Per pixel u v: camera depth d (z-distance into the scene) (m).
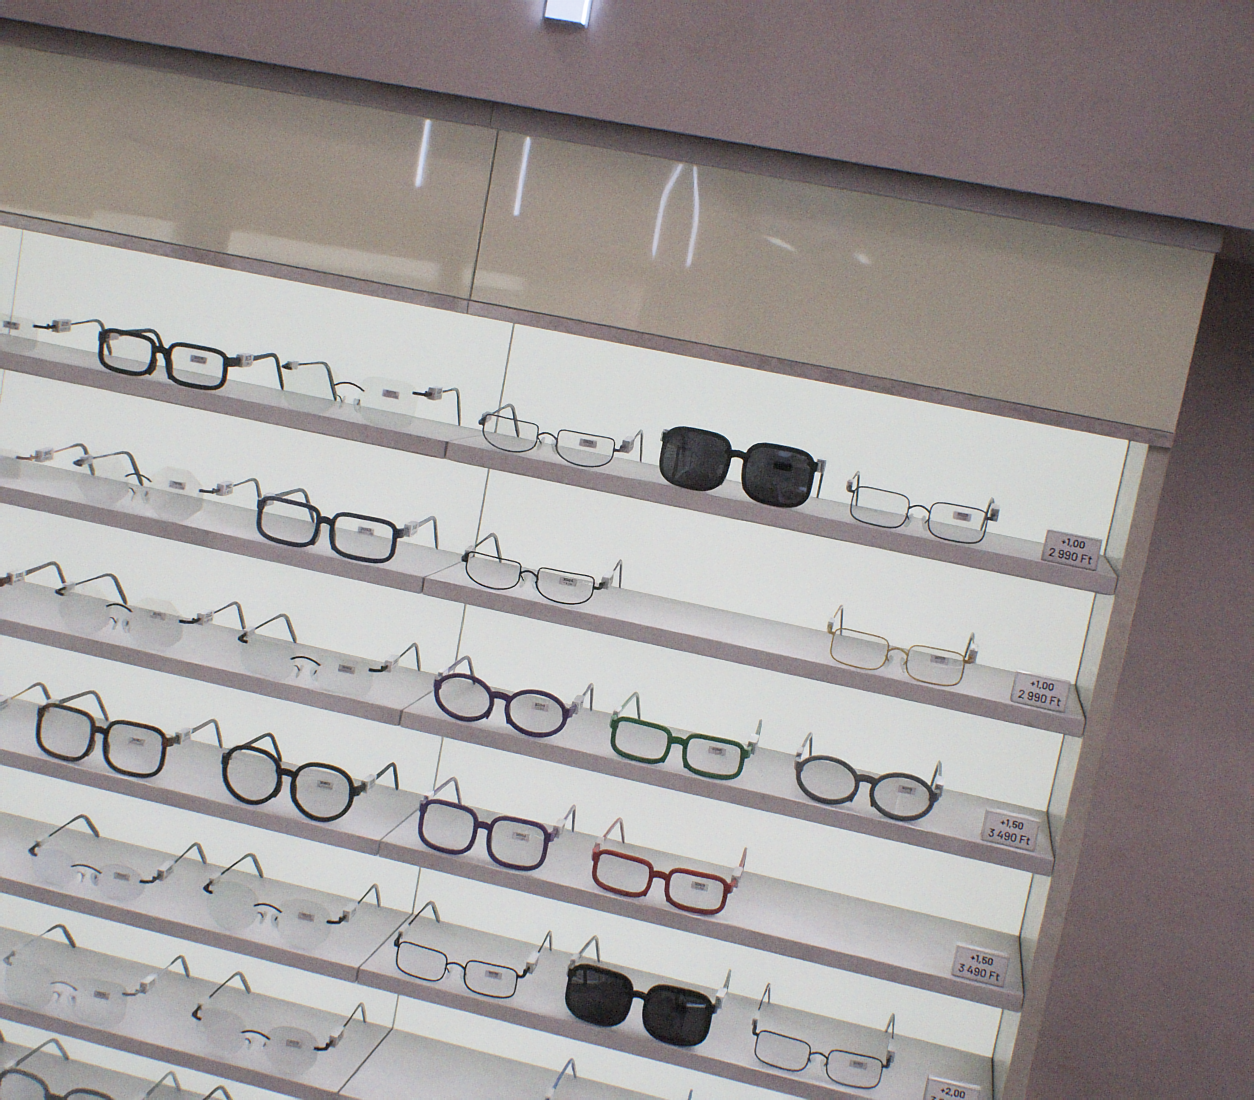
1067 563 1.465
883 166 1.408
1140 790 1.787
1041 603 1.623
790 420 1.647
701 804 1.701
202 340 1.744
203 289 1.739
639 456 1.677
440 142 1.512
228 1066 1.646
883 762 1.665
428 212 1.521
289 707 1.768
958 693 1.486
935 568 1.637
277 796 1.663
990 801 1.639
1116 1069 1.821
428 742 1.745
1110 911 1.806
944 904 1.668
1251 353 1.724
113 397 1.768
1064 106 1.378
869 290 1.460
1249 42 1.349
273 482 1.746
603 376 1.675
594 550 1.694
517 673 1.721
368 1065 1.693
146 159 1.562
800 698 1.673
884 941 1.574
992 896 1.659
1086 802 1.476
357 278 1.543
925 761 1.657
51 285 1.767
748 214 1.471
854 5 1.399
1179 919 1.794
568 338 1.677
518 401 1.693
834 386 1.636
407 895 1.766
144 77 1.555
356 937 1.680
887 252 1.454
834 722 1.669
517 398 1.692
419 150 1.516
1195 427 1.741
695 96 1.429
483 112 1.478
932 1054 1.655
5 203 1.591
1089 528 1.608
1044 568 1.462
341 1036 1.672
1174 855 1.788
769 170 1.440
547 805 1.730
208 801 1.621
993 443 1.616
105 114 1.565
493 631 1.721
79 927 1.836
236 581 1.764
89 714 1.644
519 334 1.685
